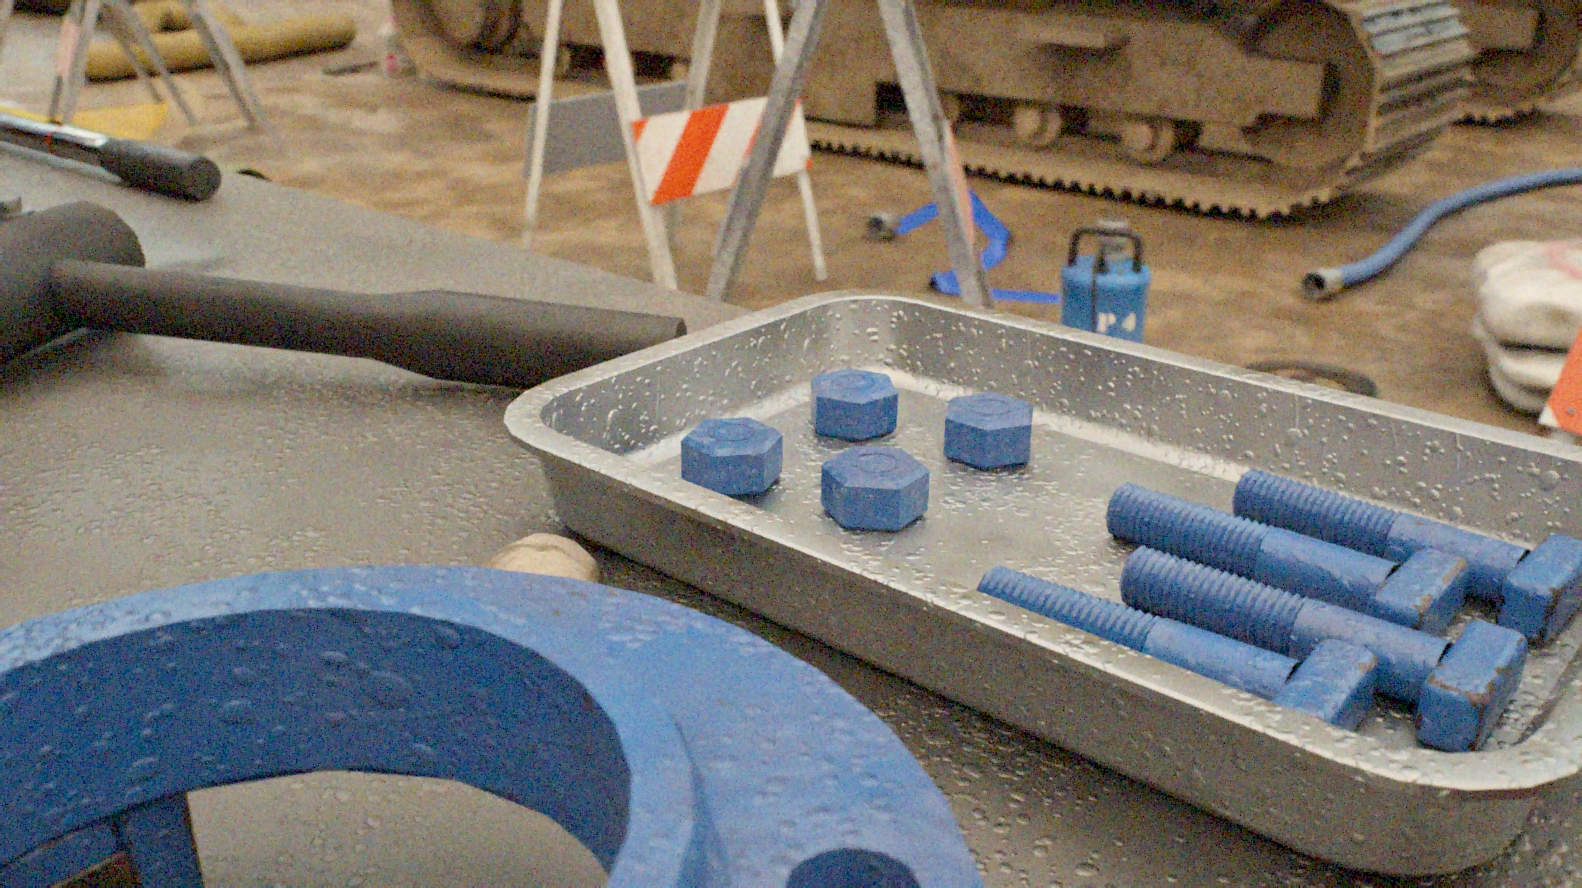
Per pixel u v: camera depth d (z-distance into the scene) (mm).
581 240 4266
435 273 776
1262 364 3231
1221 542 435
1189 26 4614
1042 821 337
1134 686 323
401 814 338
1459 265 4068
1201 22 4657
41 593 438
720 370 552
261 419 574
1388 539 438
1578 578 409
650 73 6595
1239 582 401
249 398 596
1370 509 447
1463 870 322
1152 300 3724
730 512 402
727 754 251
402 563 458
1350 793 306
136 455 538
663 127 3404
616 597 304
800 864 224
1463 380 3164
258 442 551
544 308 586
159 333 625
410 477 521
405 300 596
